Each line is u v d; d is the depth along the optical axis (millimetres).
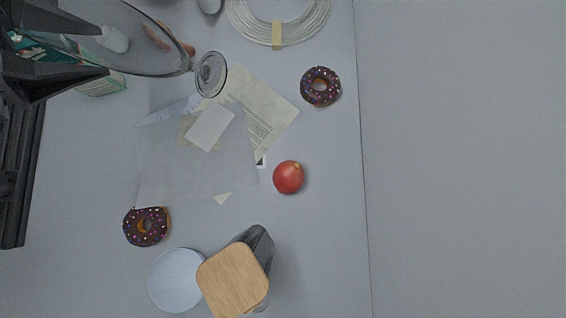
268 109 510
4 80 176
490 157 176
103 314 454
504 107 164
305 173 488
